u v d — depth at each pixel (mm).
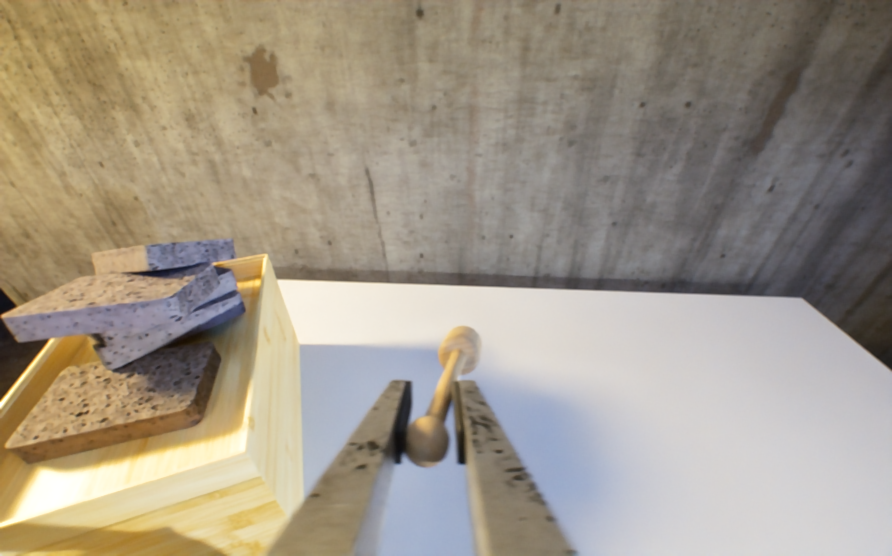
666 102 454
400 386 110
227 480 222
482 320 527
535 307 548
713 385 420
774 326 499
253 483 231
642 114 465
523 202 554
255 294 384
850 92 427
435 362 462
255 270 412
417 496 328
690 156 488
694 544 292
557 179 527
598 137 487
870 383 416
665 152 489
